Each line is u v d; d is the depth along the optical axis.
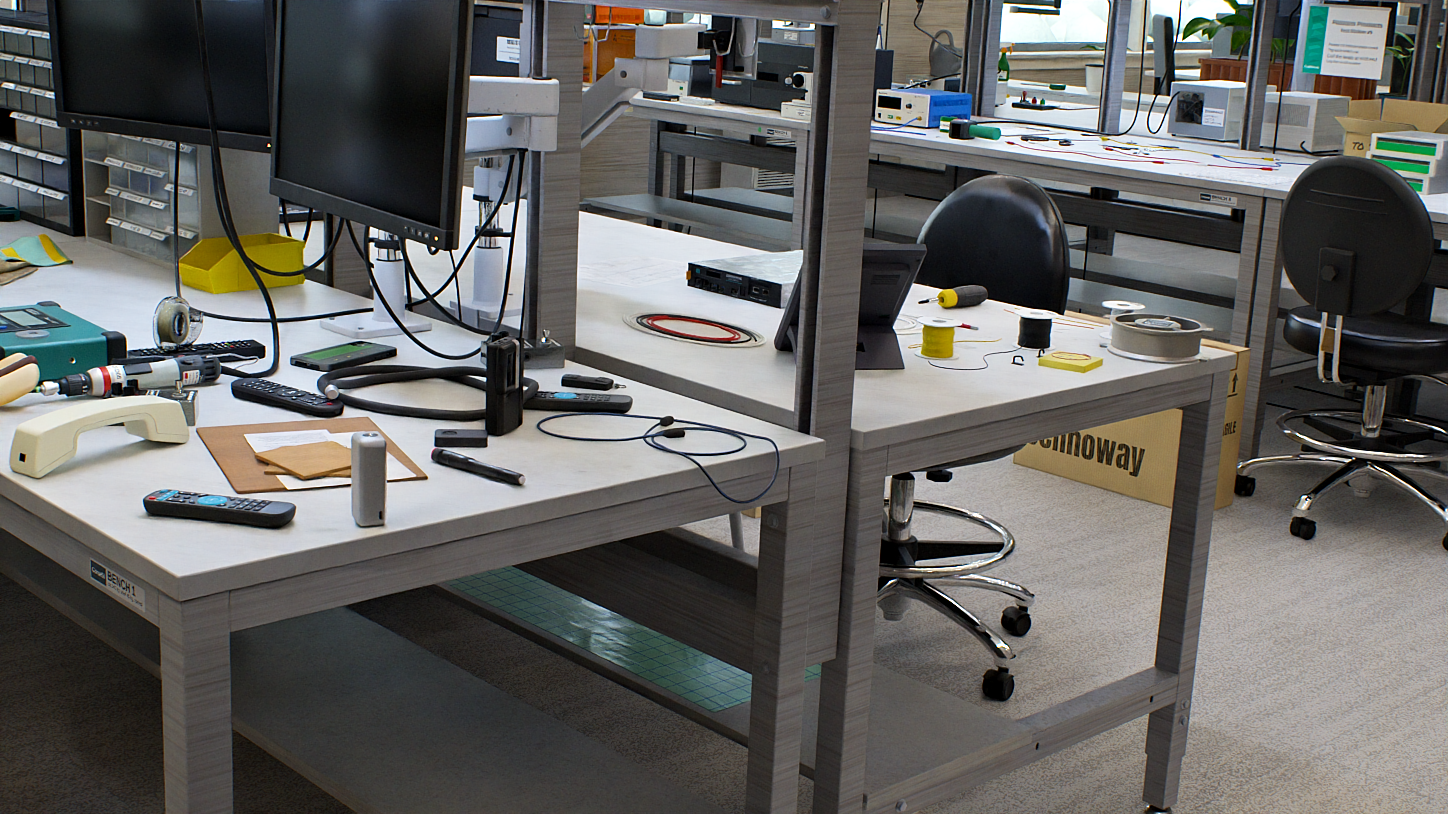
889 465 2.474
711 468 2.235
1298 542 4.759
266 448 2.195
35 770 3.179
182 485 2.055
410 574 1.968
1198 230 6.425
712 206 8.586
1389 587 4.444
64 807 3.052
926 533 4.693
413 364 2.671
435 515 1.991
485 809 2.492
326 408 2.360
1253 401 5.393
